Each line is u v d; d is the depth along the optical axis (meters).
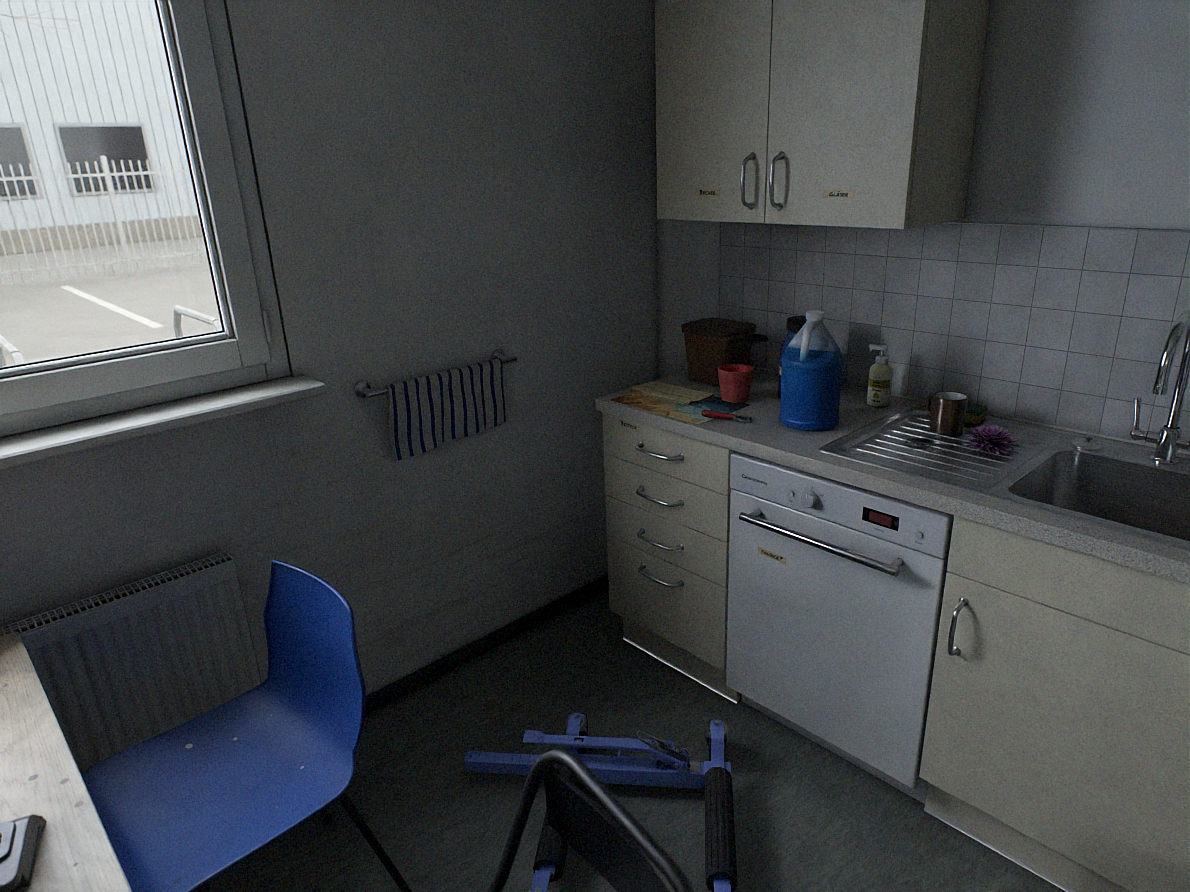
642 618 2.587
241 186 1.885
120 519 1.869
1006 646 1.686
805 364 2.020
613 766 2.098
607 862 1.144
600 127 2.576
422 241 2.236
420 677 2.584
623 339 2.877
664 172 2.357
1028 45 1.864
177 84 1.746
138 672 1.887
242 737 1.728
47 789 1.197
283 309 2.014
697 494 2.248
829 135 1.947
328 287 2.081
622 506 2.509
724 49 2.098
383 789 2.178
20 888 1.033
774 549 2.088
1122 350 1.881
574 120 2.498
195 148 1.799
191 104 1.760
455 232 2.301
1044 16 1.826
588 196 2.609
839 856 1.916
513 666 2.678
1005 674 1.704
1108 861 1.646
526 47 2.318
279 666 1.814
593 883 1.872
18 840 1.047
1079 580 1.539
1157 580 1.438
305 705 1.759
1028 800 1.744
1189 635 1.424
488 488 2.609
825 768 2.187
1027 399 2.069
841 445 1.972
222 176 1.837
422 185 2.196
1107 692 1.556
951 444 1.965
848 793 2.100
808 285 2.457
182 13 1.708
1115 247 1.836
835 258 2.365
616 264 2.766
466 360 2.432
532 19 2.310
